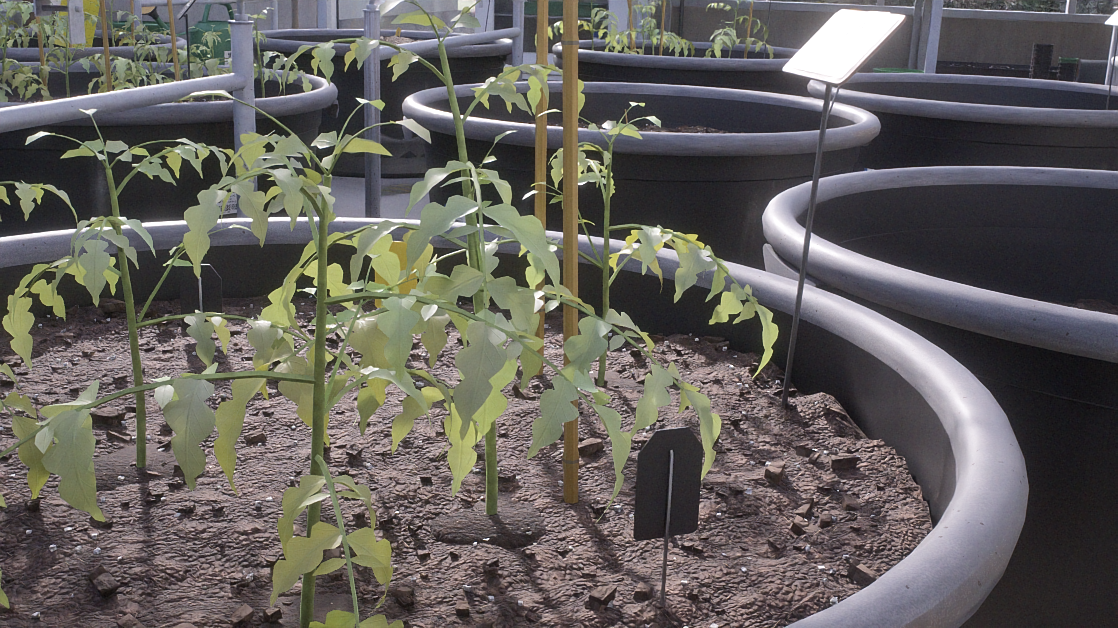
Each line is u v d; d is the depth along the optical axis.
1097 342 0.869
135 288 1.048
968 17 5.421
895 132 2.474
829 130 1.875
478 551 0.618
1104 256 1.564
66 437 0.453
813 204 0.797
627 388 0.875
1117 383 0.896
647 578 0.593
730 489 0.696
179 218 2.000
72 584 0.573
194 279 0.930
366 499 0.472
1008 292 1.578
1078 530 0.951
